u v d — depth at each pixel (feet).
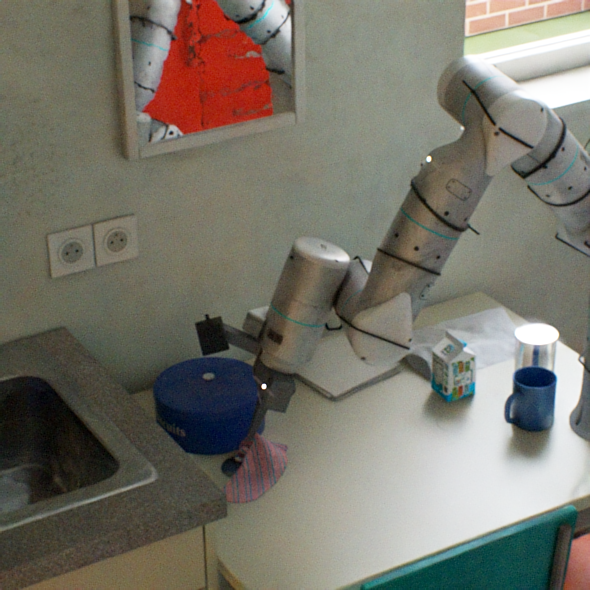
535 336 9.442
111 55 8.748
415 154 10.115
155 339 9.652
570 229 8.741
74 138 8.833
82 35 8.613
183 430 8.961
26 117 8.636
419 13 9.695
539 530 7.875
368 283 8.072
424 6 9.694
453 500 8.563
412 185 7.928
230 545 8.236
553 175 8.267
